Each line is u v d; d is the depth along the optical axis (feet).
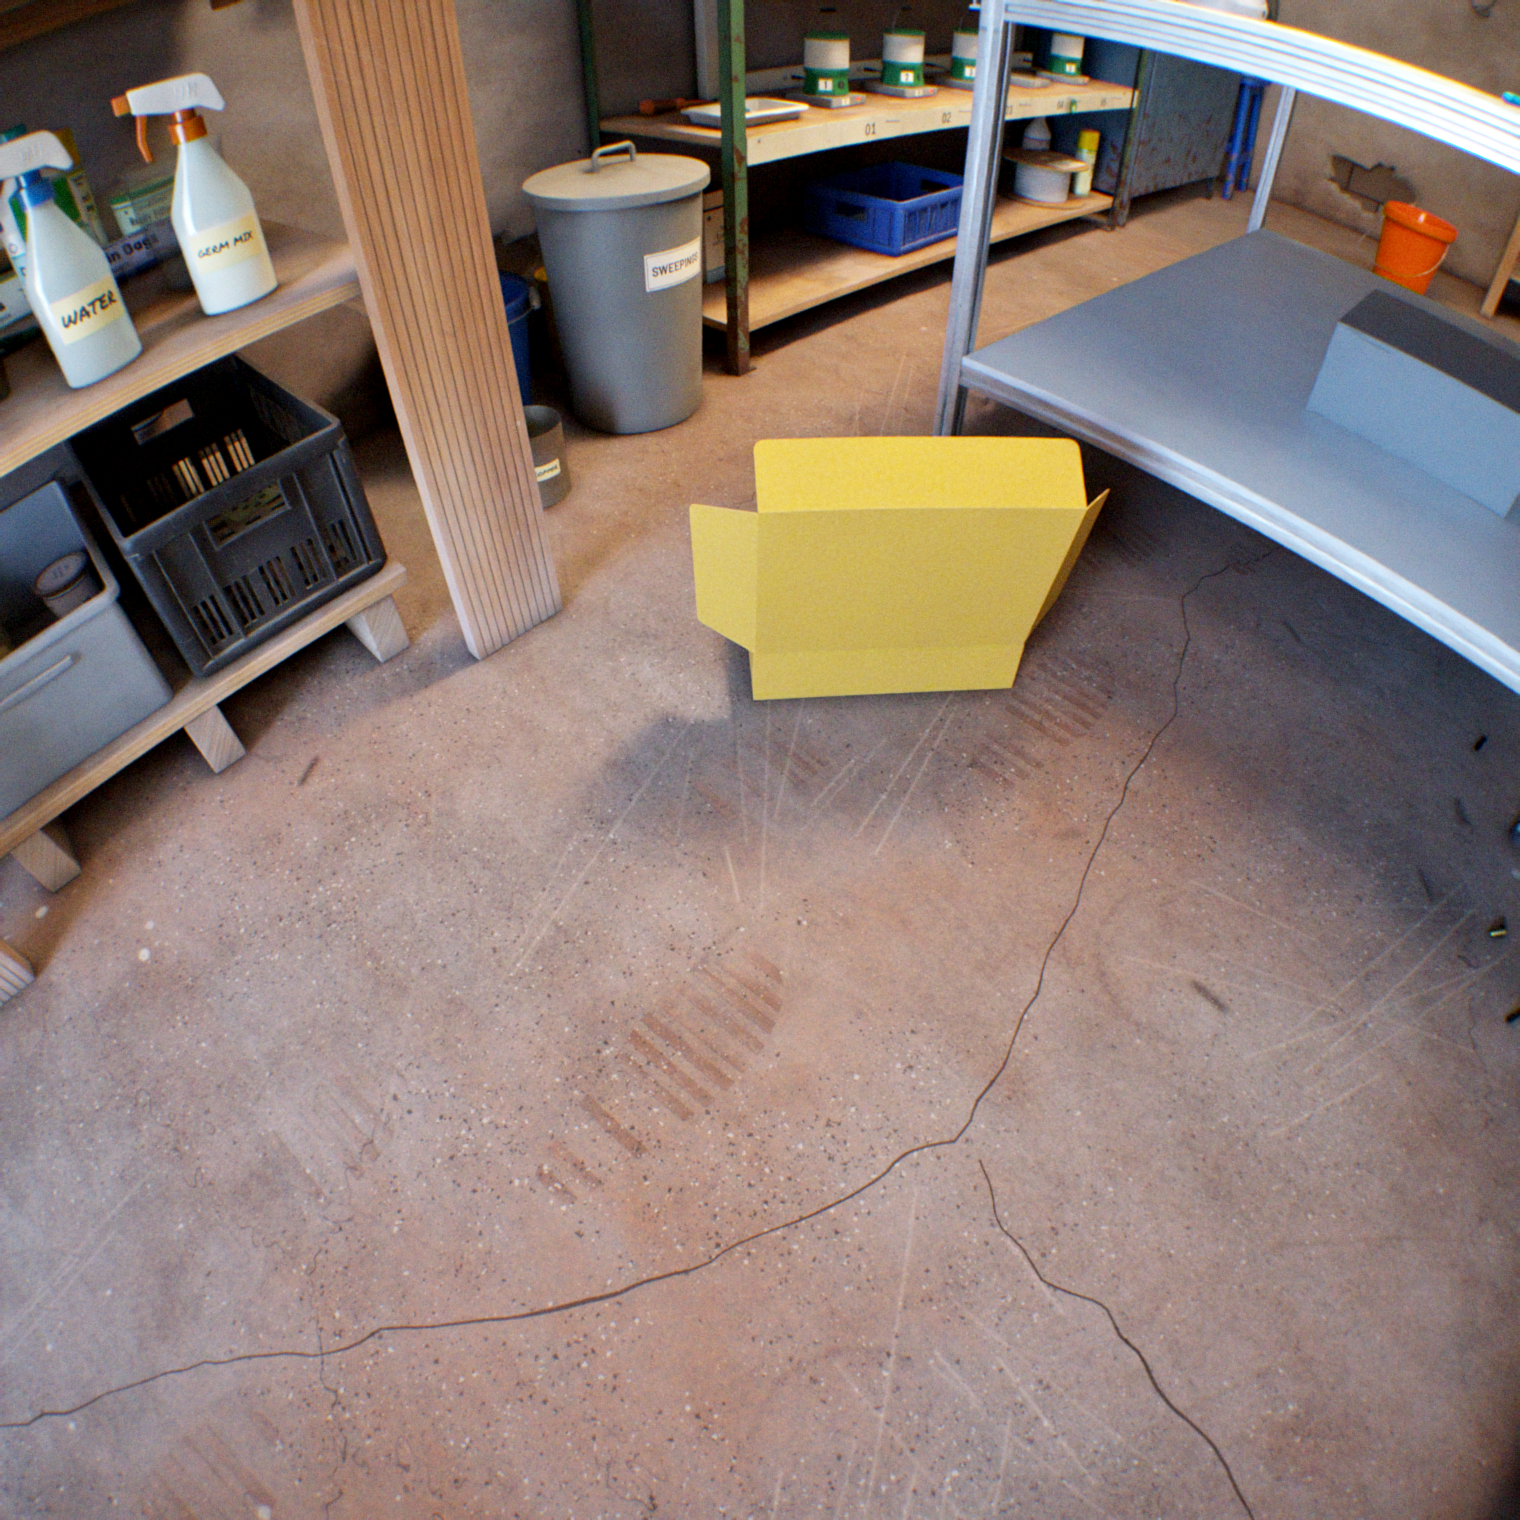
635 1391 1.905
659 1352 1.970
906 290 6.101
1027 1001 2.564
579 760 3.218
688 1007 2.597
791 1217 2.191
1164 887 2.791
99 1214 2.122
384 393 4.810
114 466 3.270
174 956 2.707
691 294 4.217
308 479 2.874
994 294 6.095
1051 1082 2.395
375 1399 1.864
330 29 1.704
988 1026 2.520
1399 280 6.896
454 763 3.225
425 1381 1.903
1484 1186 2.012
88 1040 2.491
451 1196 2.231
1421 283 6.802
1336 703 3.313
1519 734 3.177
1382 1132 2.180
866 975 2.646
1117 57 6.368
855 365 5.216
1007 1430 1.798
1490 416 2.834
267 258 2.261
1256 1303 1.923
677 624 3.672
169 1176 2.220
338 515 3.056
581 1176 2.271
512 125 4.265
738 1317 2.025
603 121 4.519
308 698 3.476
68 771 2.732
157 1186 2.197
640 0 4.214
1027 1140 2.291
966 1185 2.223
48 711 2.553
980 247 3.305
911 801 3.055
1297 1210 2.071
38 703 2.508
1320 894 2.733
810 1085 2.430
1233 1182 2.150
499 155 4.341
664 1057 2.495
